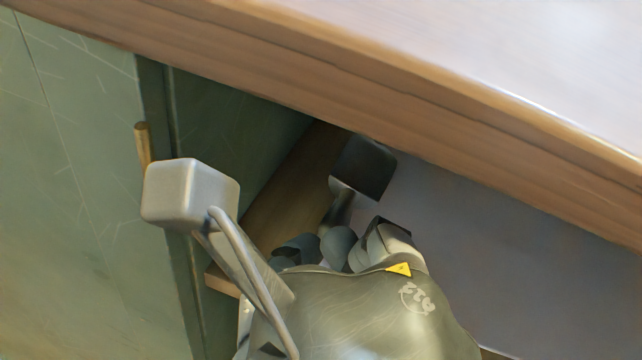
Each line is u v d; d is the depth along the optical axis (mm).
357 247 240
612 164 139
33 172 269
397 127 150
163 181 122
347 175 427
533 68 149
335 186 403
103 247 300
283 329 137
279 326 137
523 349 387
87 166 238
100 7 138
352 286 161
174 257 294
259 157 366
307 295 153
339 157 412
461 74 134
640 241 158
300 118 428
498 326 393
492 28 159
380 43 132
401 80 137
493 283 416
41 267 373
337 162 410
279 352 148
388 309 156
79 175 246
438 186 465
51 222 310
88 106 203
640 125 150
